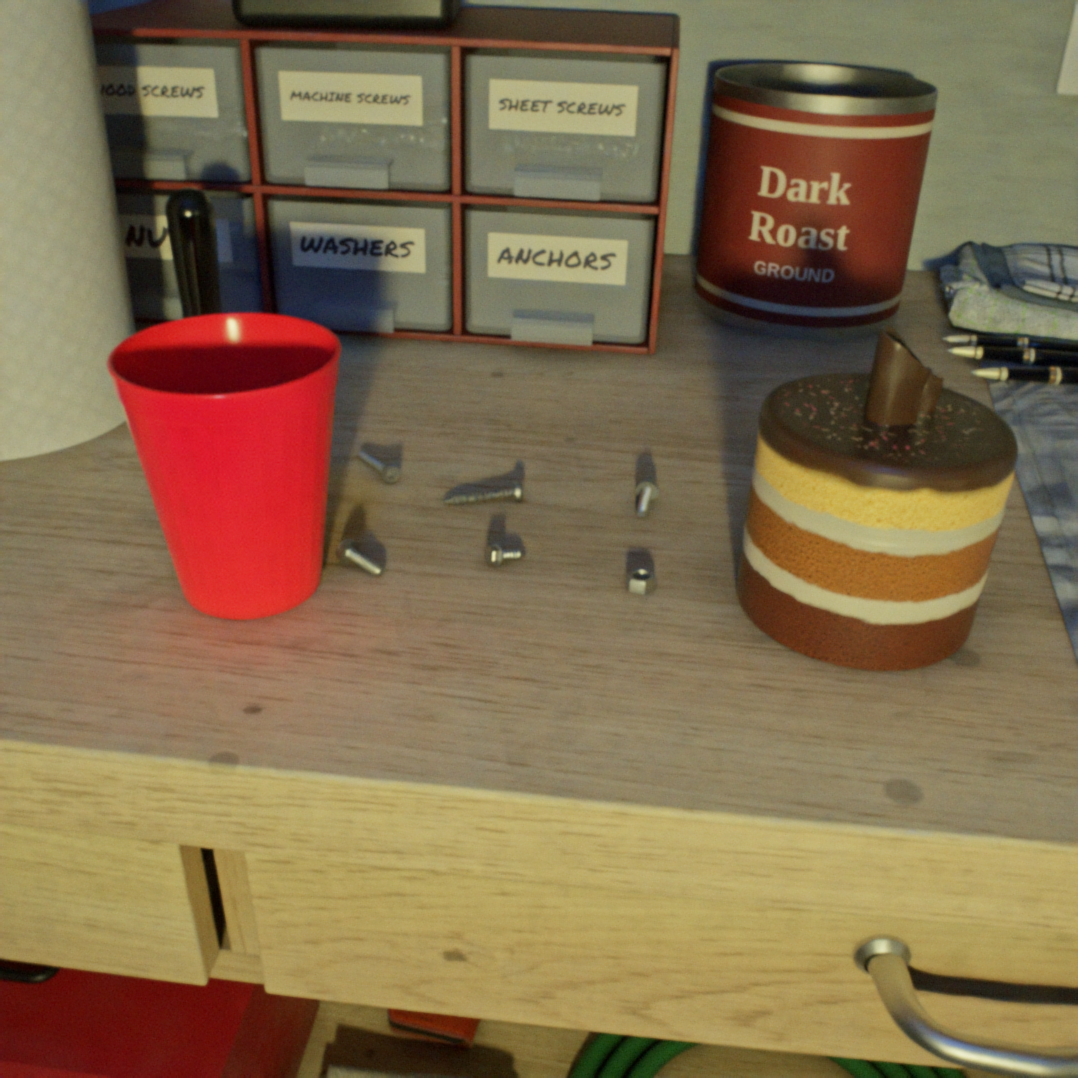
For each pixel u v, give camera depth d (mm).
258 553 380
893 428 370
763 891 334
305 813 338
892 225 632
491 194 597
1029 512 481
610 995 433
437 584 420
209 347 402
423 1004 448
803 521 366
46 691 359
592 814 325
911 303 720
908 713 362
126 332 526
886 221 627
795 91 701
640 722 355
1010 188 752
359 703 359
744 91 610
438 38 554
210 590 389
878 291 650
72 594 407
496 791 327
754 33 722
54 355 487
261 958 445
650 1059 959
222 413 343
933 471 344
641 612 408
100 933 449
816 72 694
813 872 328
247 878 451
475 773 333
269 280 631
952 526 353
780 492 372
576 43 548
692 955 417
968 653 391
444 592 415
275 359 406
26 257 462
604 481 494
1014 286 674
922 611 369
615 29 606
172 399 340
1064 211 756
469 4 731
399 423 540
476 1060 974
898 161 611
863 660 379
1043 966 401
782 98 596
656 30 608
